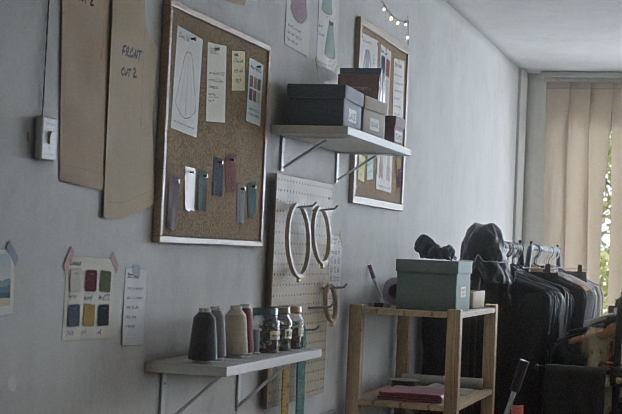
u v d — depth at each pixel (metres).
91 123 2.642
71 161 2.570
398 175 4.972
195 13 3.078
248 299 3.530
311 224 3.870
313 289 3.982
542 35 6.485
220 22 3.228
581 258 7.602
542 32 6.399
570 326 5.889
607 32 6.323
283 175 3.688
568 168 7.669
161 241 2.938
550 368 4.876
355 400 4.352
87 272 2.647
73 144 2.575
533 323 5.252
